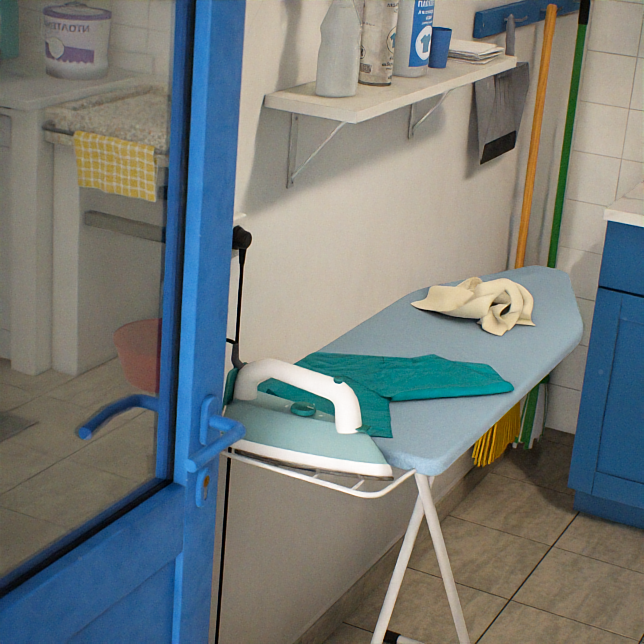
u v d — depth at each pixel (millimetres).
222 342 1897
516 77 3617
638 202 3766
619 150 4259
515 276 3165
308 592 3209
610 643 3429
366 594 3531
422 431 2340
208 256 1812
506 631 3442
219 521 2726
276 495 2936
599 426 3894
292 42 2562
